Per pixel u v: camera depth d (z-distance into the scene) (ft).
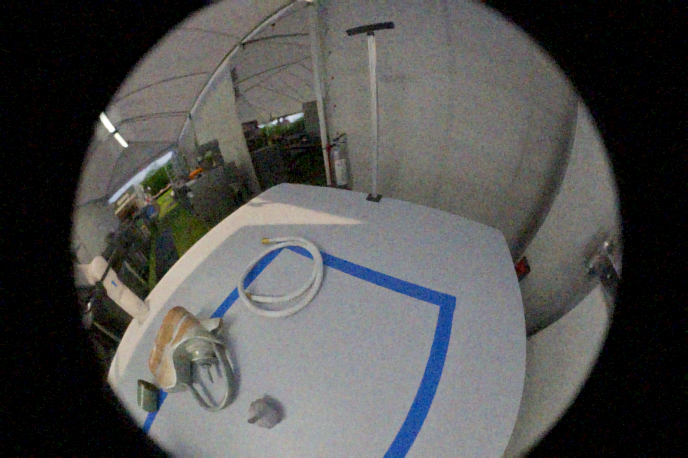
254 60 4.391
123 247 2.405
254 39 1.968
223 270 1.407
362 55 1.541
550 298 0.743
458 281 1.140
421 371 0.704
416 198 3.155
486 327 0.796
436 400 0.539
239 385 0.631
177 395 0.362
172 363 0.439
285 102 23.604
